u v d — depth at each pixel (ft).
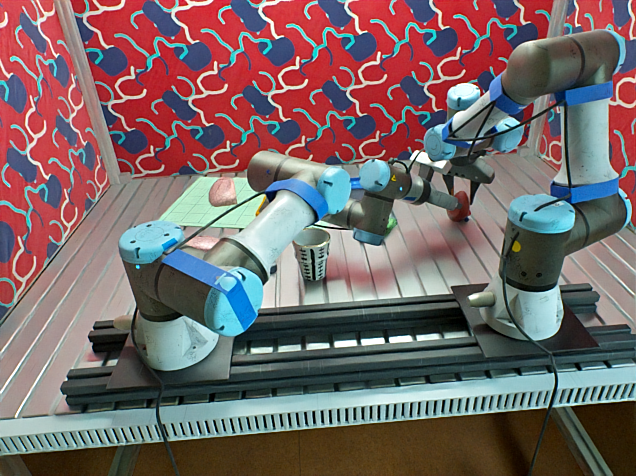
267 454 5.074
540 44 2.013
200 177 4.784
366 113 4.648
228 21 4.138
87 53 4.192
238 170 4.864
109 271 3.392
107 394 2.346
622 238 3.470
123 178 4.725
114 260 3.516
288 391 2.380
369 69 4.432
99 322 2.705
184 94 4.433
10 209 3.122
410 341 2.463
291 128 4.673
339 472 4.861
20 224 3.218
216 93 4.449
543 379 2.387
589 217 2.285
